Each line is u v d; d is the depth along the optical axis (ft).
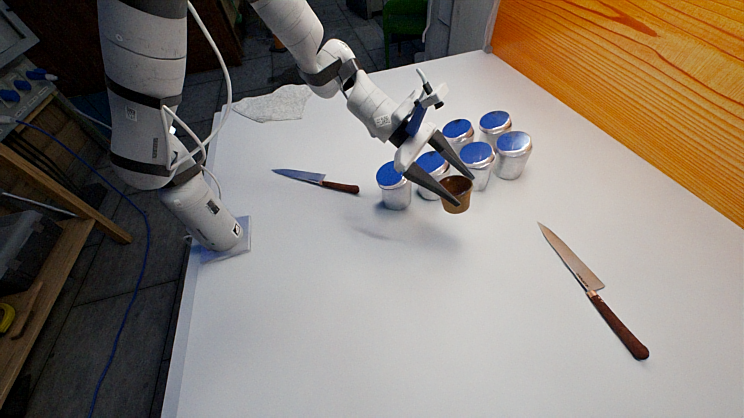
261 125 3.596
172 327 4.736
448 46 6.123
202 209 1.974
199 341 1.925
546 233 2.226
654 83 2.428
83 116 7.434
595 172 2.614
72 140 7.405
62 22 9.223
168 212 6.476
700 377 1.571
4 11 5.321
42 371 4.454
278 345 1.865
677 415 1.477
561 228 2.260
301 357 1.807
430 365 1.718
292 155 3.149
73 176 7.158
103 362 4.465
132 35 1.092
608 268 2.016
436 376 1.679
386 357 1.766
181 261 5.577
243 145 3.349
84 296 5.254
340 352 1.807
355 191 2.640
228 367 1.805
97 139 7.814
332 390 1.677
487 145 2.379
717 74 2.041
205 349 1.888
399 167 1.699
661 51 2.322
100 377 4.288
